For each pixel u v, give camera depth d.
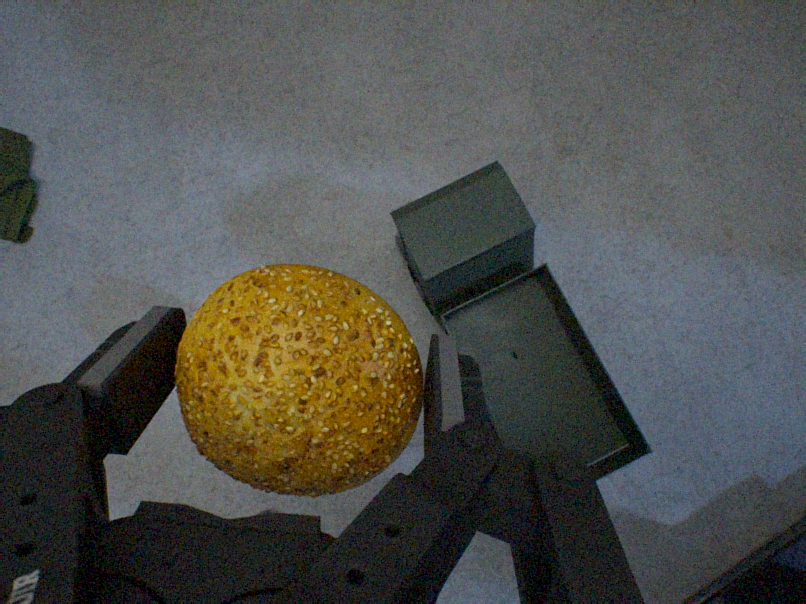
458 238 0.349
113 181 0.493
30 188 0.482
